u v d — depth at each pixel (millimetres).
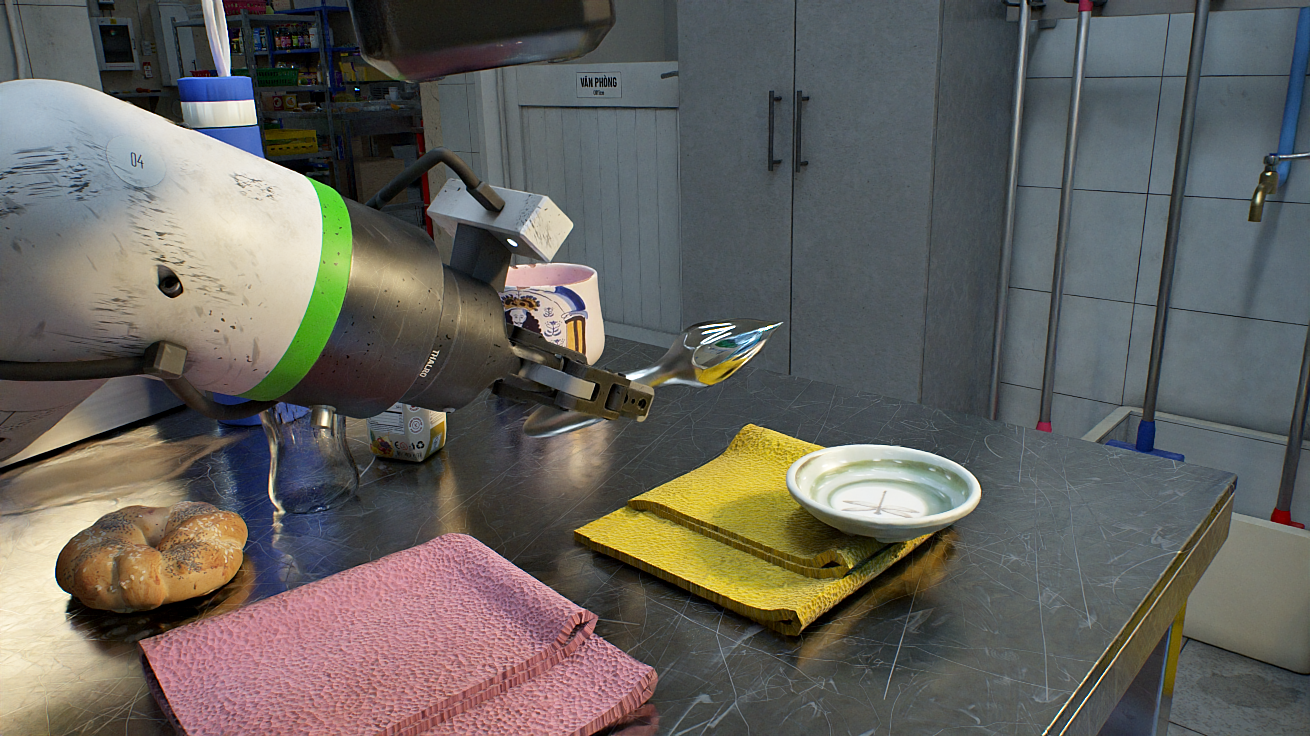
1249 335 2089
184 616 466
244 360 396
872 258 2131
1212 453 2148
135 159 351
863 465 532
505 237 491
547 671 405
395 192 481
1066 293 2326
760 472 581
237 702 381
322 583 446
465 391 489
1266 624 1715
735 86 2261
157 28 8375
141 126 362
